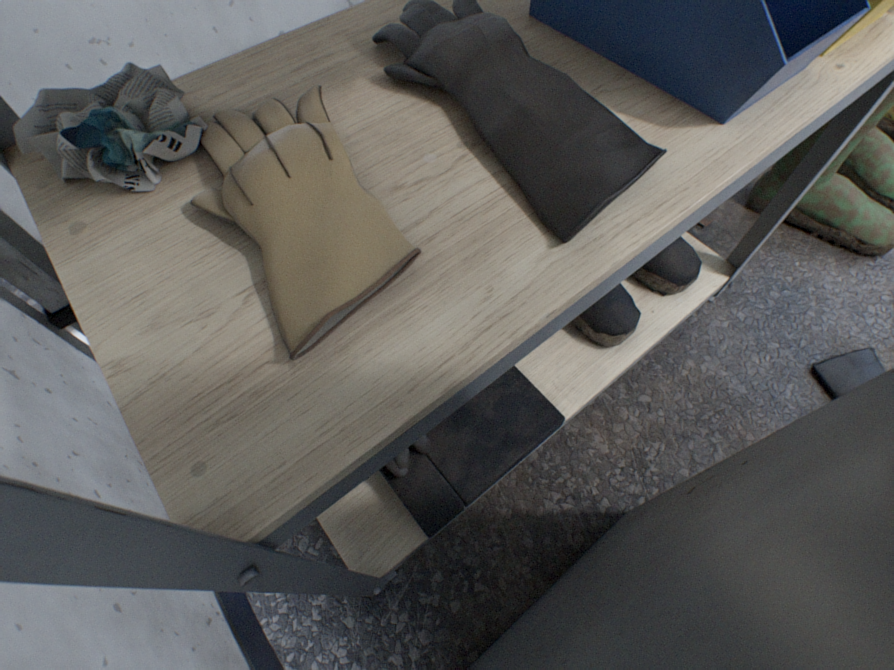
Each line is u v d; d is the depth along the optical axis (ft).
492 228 1.172
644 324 2.810
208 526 0.835
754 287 3.203
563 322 1.163
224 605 1.759
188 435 0.921
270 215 1.100
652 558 1.197
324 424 0.926
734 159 1.280
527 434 2.362
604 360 2.696
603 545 2.114
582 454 2.659
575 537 2.441
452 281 1.093
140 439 0.919
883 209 3.224
